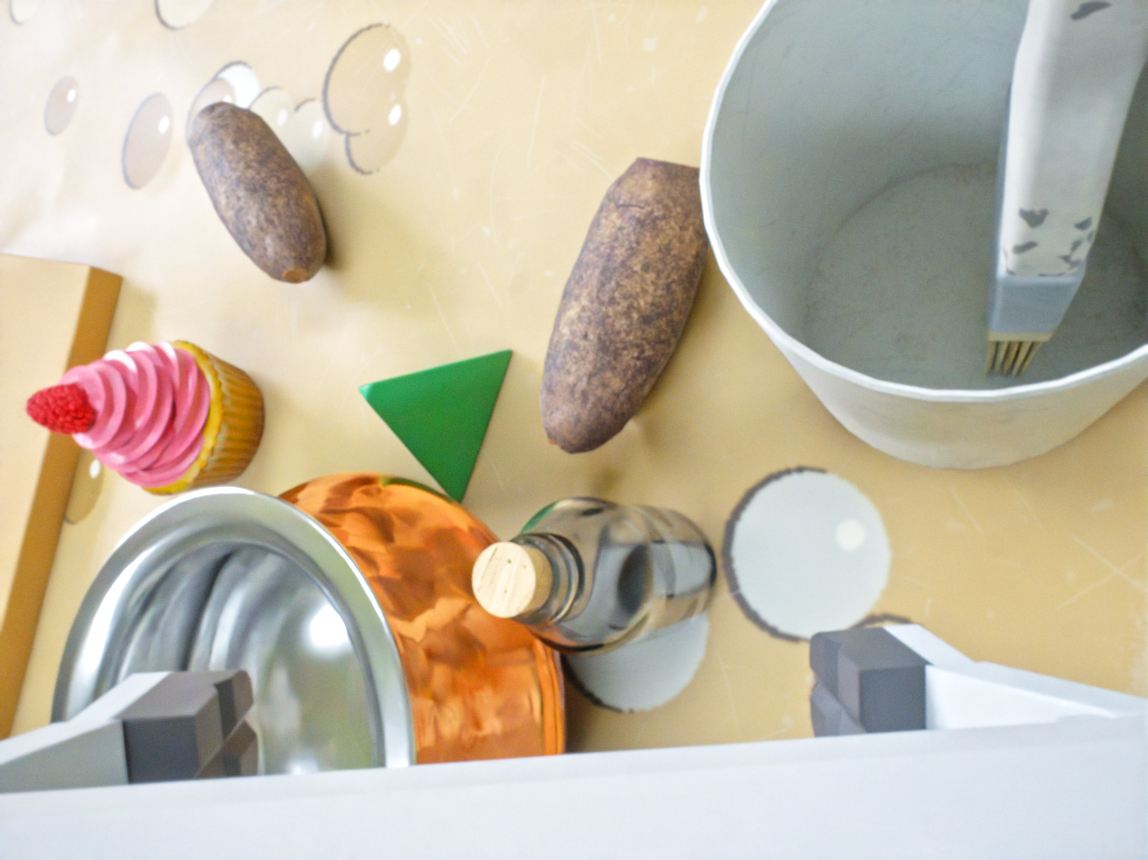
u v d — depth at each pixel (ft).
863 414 0.523
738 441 0.795
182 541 0.685
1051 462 0.671
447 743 0.622
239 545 0.670
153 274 1.260
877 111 0.620
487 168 0.985
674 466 0.823
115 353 0.999
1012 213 0.386
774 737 0.743
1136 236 0.642
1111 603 0.639
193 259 1.220
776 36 0.479
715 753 0.187
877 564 0.722
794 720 0.737
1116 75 0.296
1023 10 0.509
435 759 0.615
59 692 0.726
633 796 0.167
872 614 0.718
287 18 1.194
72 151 1.412
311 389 1.071
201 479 1.039
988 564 0.682
